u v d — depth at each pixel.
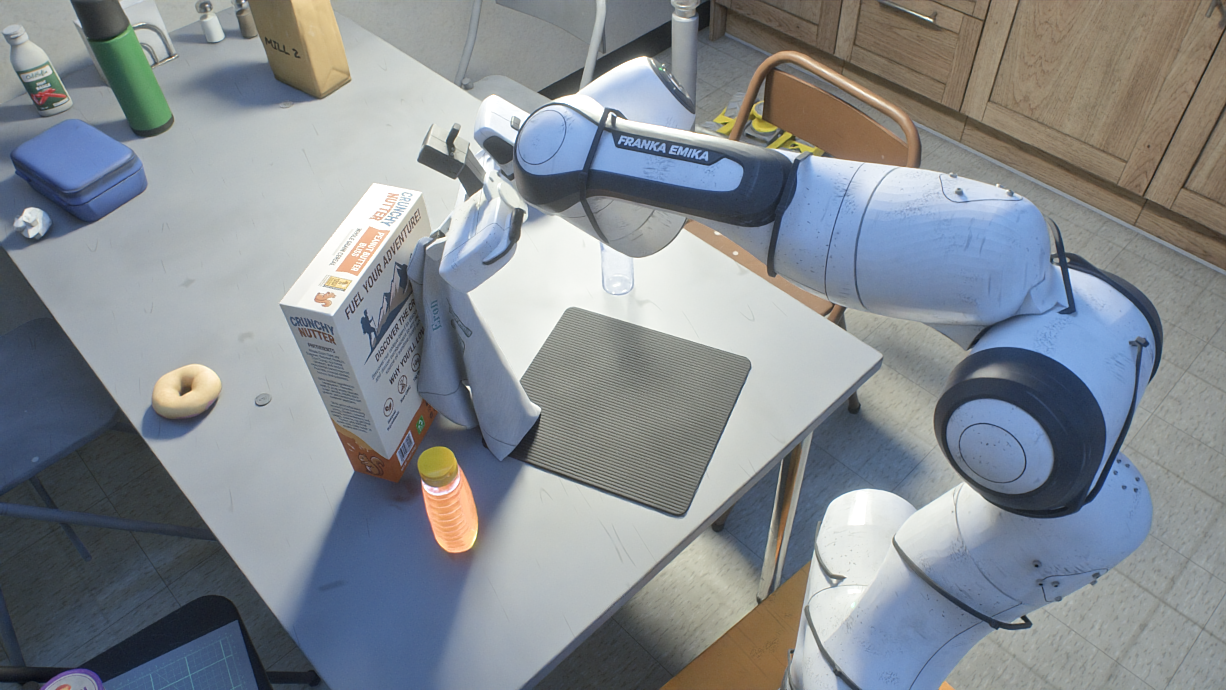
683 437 1.161
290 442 1.180
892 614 0.744
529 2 2.107
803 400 1.198
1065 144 2.424
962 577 0.688
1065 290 0.600
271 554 1.071
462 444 1.169
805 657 0.815
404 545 1.074
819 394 1.204
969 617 0.705
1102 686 1.660
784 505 1.502
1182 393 2.103
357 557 1.065
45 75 1.658
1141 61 2.166
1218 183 2.187
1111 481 0.617
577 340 1.278
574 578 1.038
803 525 1.908
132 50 1.543
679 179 0.678
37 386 1.635
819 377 1.223
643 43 3.074
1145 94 2.202
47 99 1.685
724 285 1.345
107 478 2.044
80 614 1.823
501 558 1.058
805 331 1.279
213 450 1.175
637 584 1.034
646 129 0.702
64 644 1.781
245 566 1.061
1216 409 2.069
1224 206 2.204
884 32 2.663
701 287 1.344
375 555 1.066
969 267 0.591
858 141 1.659
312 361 0.982
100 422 1.575
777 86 1.745
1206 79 2.071
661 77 0.817
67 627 1.805
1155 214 2.411
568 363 1.250
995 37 2.404
